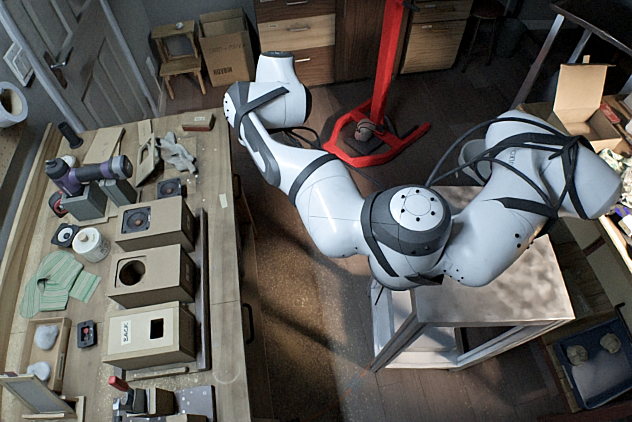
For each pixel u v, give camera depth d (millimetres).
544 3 2822
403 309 1402
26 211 918
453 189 962
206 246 891
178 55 2726
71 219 957
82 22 1434
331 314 1650
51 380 708
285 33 2130
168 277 714
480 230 470
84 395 694
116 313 673
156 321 731
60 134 1143
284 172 572
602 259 926
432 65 2527
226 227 923
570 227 1042
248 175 2153
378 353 1414
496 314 763
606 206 504
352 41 2257
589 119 1118
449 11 2171
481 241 463
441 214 431
